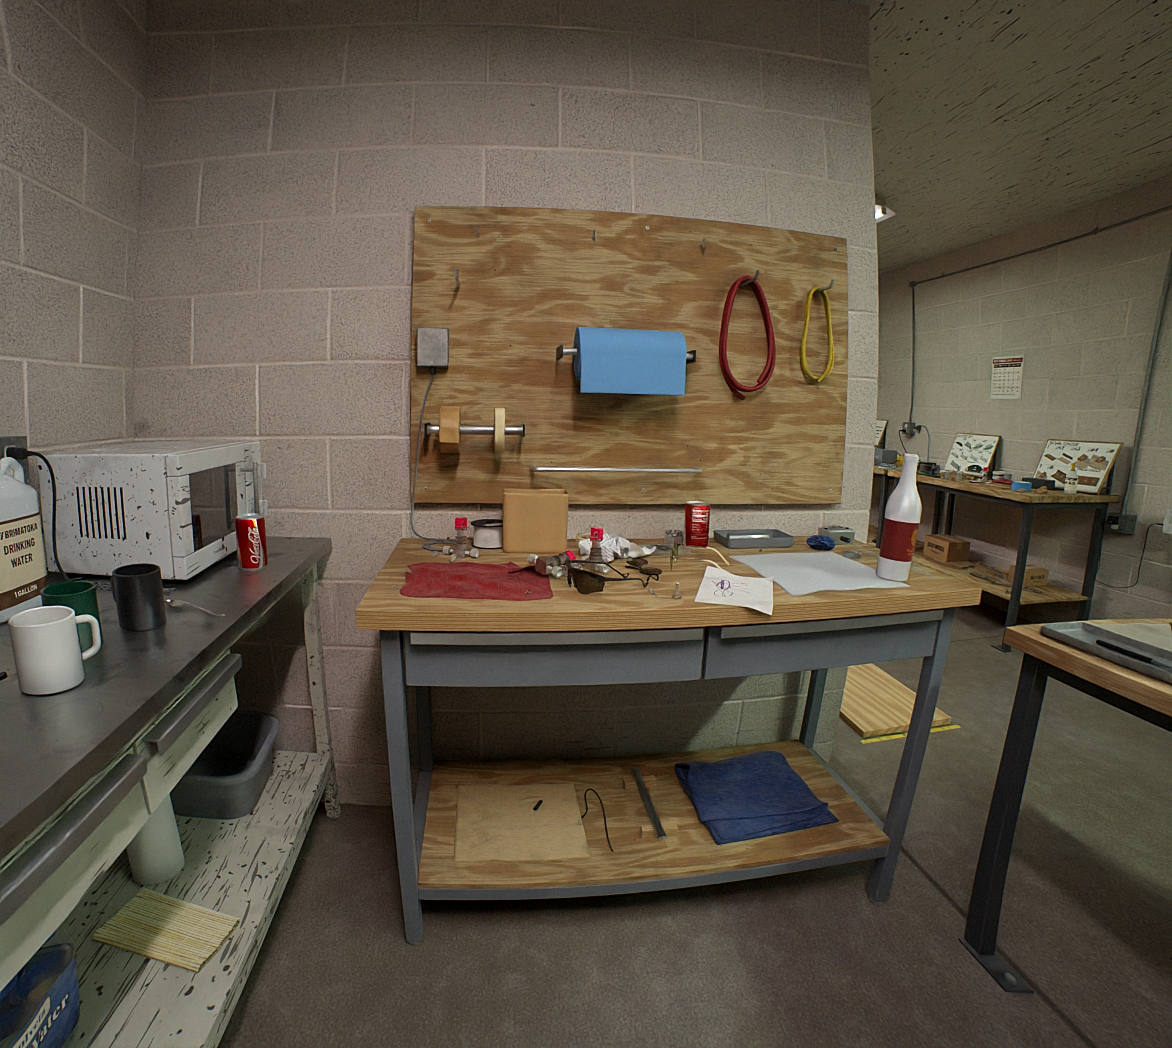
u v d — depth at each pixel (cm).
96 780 57.1
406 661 109.2
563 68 149.7
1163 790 166.4
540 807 146.1
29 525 88.6
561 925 126.9
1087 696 223.6
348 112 148.2
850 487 169.7
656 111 152.6
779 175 156.6
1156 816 155.3
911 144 232.9
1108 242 270.2
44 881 45.7
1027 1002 104.5
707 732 177.4
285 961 111.4
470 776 160.7
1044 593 282.5
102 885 101.6
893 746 198.7
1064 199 274.5
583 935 123.5
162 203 148.2
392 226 153.4
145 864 102.2
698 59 150.9
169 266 150.8
